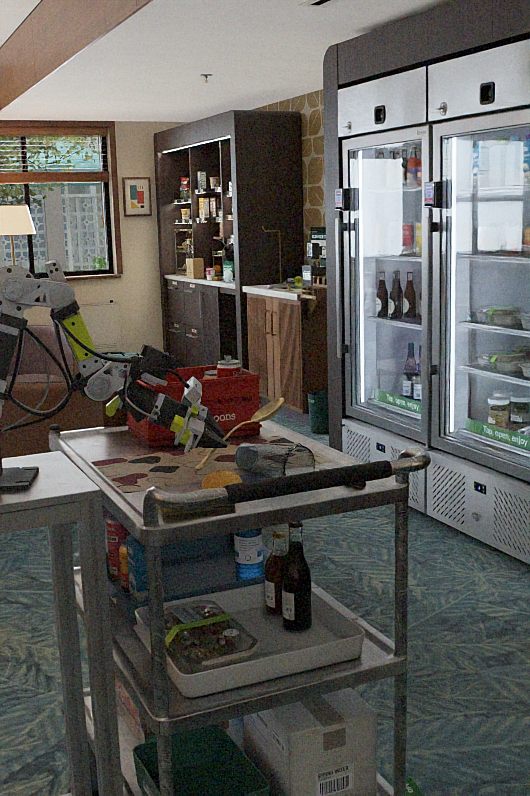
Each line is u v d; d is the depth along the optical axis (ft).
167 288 27.741
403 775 5.884
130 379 5.658
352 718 5.845
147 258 27.839
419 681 9.179
